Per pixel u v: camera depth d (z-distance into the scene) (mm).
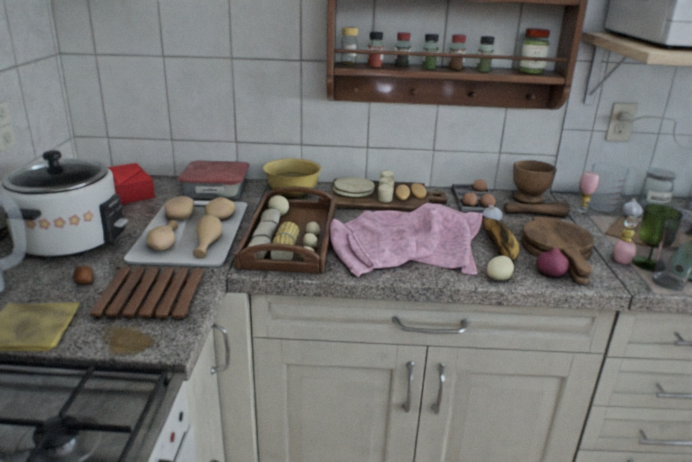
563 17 1519
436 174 1746
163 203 1575
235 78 1644
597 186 1540
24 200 1178
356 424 1437
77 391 859
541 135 1678
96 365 923
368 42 1584
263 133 1712
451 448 1467
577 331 1292
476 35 1564
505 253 1297
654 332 1287
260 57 1615
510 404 1388
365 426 1439
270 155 1742
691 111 1620
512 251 1290
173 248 1313
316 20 1565
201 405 1206
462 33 1563
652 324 1278
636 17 1328
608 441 1427
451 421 1429
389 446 1464
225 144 1733
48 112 1589
